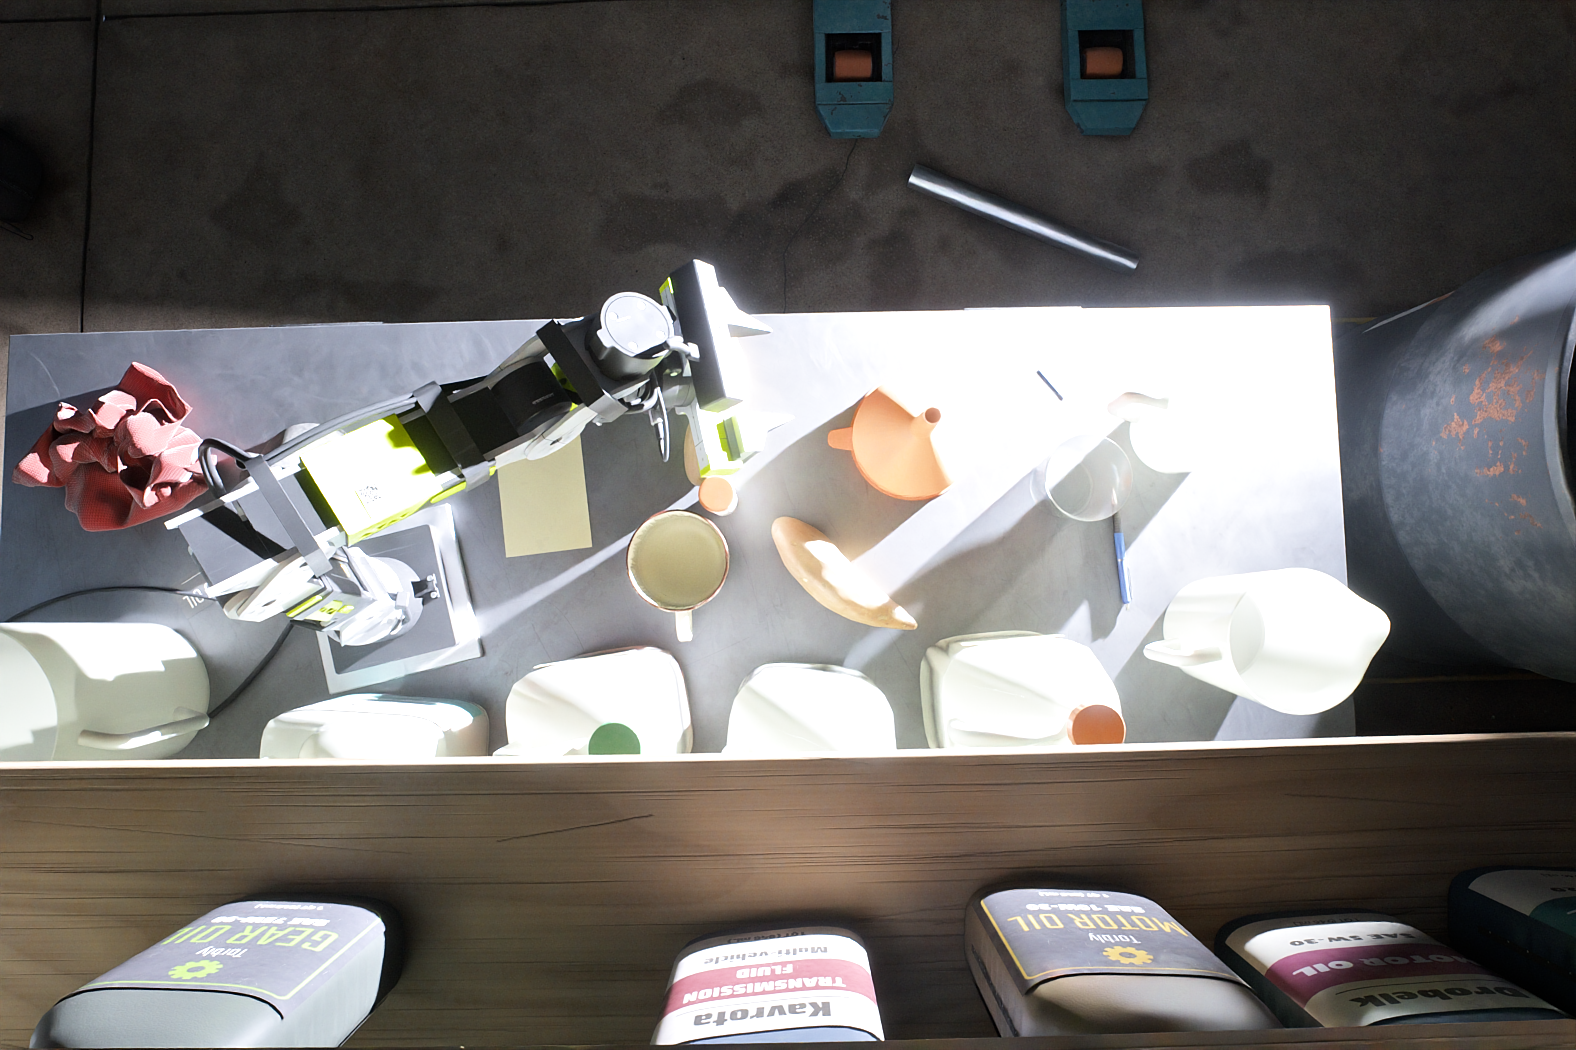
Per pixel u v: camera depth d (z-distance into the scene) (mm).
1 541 1121
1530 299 1094
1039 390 1140
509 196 2059
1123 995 395
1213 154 2074
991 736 856
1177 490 1132
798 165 2067
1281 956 488
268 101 2074
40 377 1136
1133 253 2009
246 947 458
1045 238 2021
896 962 547
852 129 1993
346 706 986
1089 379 1142
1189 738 1110
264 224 2052
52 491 1126
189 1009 395
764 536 1126
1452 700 1986
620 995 545
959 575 1123
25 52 2081
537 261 2048
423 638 1089
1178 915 550
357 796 553
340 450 702
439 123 2071
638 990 546
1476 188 2071
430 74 2080
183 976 423
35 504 1124
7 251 2046
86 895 548
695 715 1110
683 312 804
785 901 550
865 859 552
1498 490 1081
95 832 551
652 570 1115
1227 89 2085
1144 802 555
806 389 1139
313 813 552
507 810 553
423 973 546
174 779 553
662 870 551
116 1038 373
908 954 548
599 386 752
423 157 2065
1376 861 553
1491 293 1199
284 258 2047
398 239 2051
